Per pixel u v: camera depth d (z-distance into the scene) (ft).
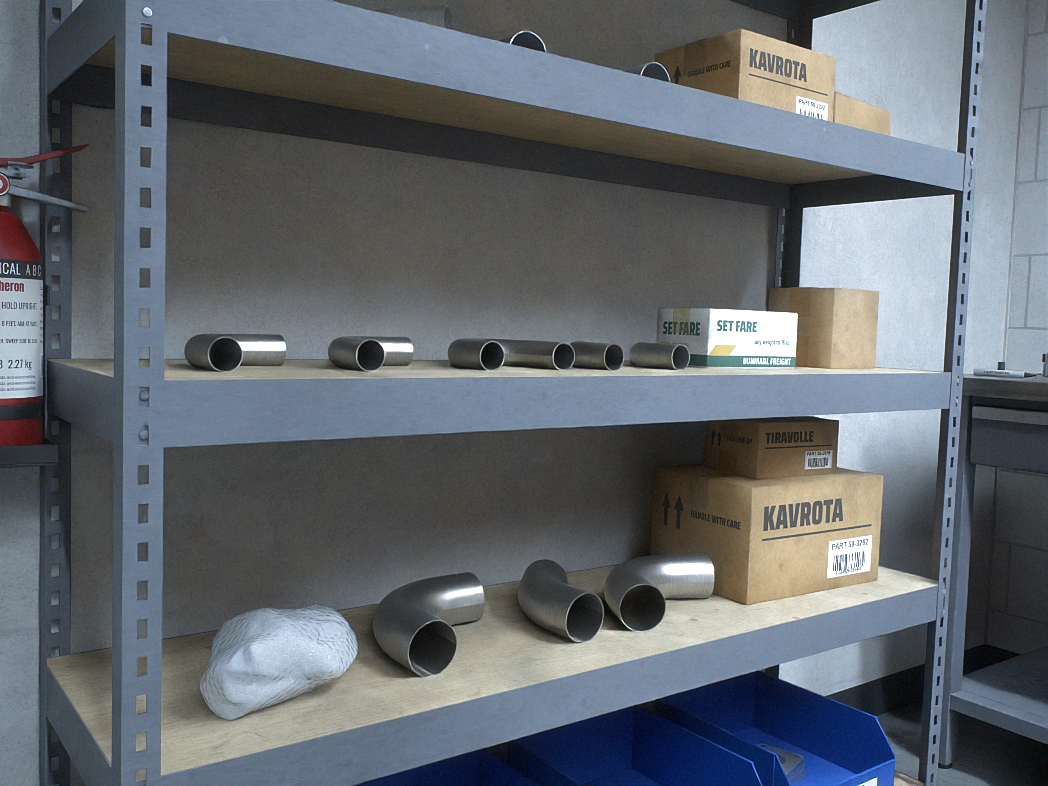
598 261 5.992
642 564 5.275
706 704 6.578
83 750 3.563
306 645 3.797
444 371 4.172
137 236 3.008
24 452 3.779
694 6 6.318
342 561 5.099
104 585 4.396
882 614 5.601
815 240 7.233
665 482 5.921
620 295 6.121
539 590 4.799
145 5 2.972
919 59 7.853
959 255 5.796
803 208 7.124
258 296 4.724
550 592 4.740
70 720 3.741
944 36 8.039
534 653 4.483
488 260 5.507
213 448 4.647
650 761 6.051
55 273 4.130
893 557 8.156
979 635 9.105
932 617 5.925
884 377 5.440
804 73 5.406
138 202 3.002
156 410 3.080
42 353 3.923
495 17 5.415
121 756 3.095
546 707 4.143
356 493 5.119
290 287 4.817
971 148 5.849
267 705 3.716
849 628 5.418
